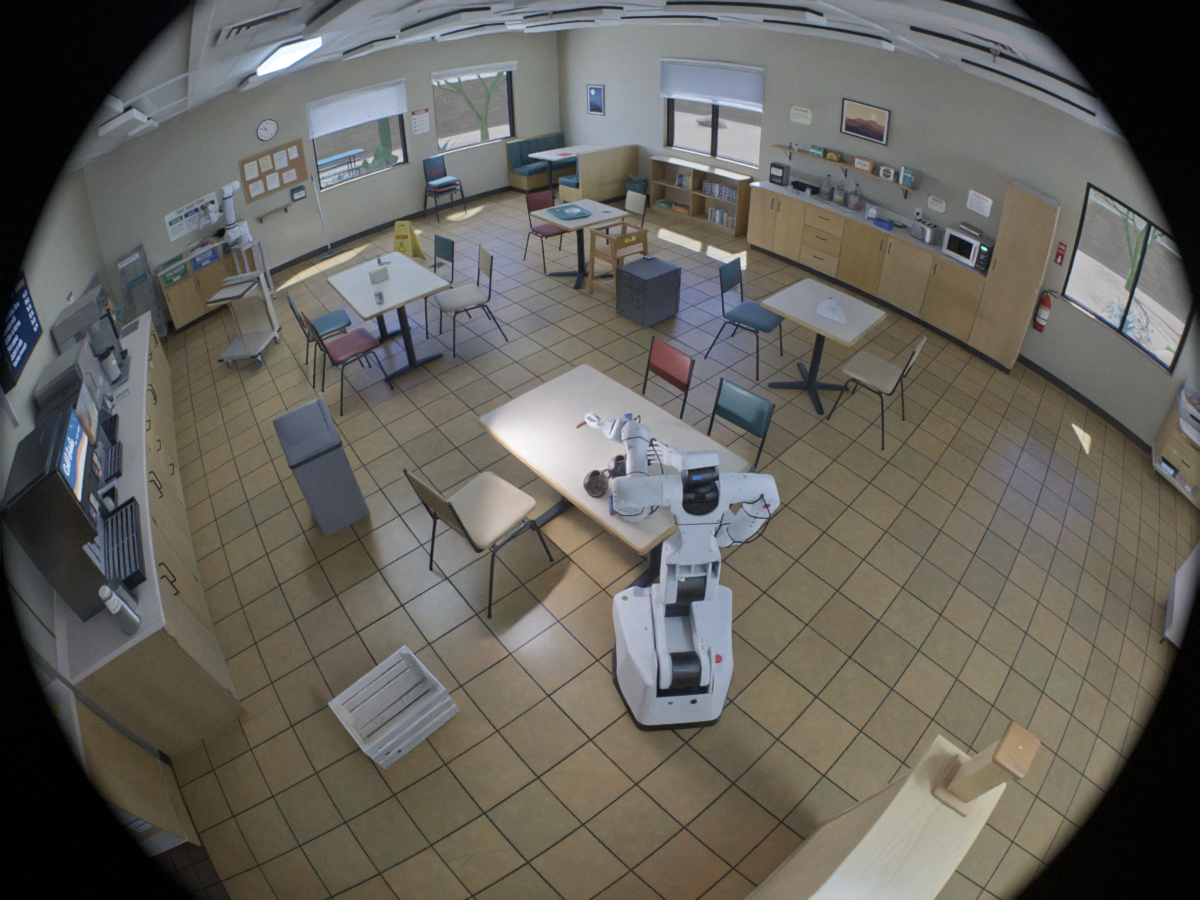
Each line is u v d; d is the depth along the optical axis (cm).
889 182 491.9
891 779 203.4
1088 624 243.2
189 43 112.1
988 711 219.1
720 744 229.8
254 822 181.1
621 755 228.2
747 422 300.4
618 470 249.0
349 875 171.0
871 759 213.6
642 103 718.4
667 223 731.7
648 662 226.0
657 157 726.9
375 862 178.9
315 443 289.9
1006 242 391.8
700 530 188.3
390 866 178.5
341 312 463.2
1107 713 190.9
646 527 234.4
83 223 371.4
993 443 381.7
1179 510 299.8
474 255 657.5
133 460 248.7
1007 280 410.2
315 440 290.0
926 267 480.8
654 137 740.2
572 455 268.4
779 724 234.9
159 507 254.0
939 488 347.0
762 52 530.3
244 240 539.8
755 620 281.1
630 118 752.2
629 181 774.6
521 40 722.3
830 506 339.6
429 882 175.0
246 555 311.3
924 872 88.5
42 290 233.7
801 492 349.7
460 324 521.8
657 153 753.6
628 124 762.1
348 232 737.3
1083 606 254.6
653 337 336.1
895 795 109.1
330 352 410.2
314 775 208.8
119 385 316.1
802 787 208.4
